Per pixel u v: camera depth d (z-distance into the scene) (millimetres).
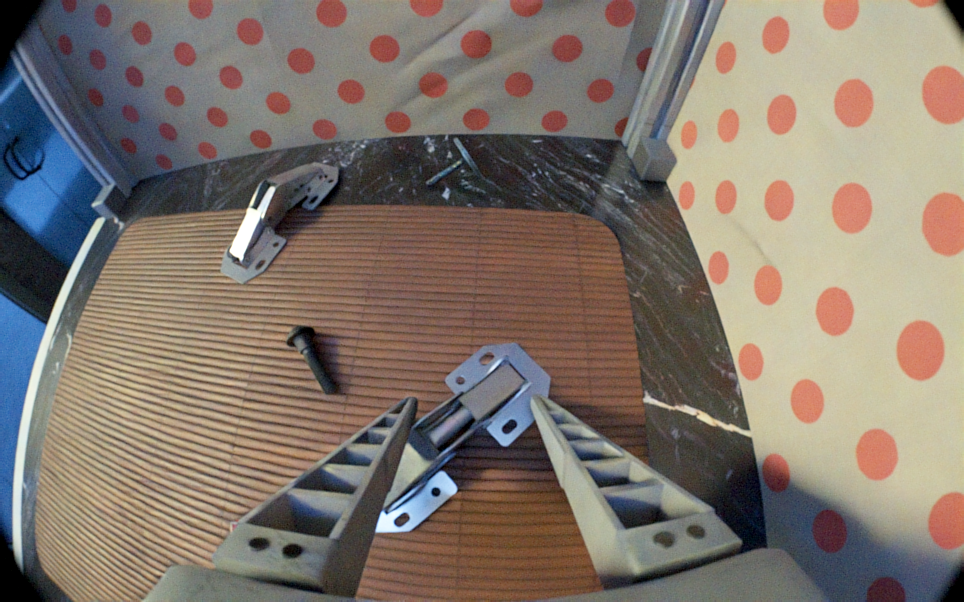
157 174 283
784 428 150
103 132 212
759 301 177
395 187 264
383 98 261
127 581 105
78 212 545
